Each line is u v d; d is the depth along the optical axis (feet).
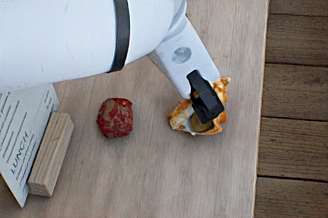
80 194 2.528
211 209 2.453
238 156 2.566
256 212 5.073
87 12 1.411
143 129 2.667
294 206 5.076
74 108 2.748
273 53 5.897
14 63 1.375
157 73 2.815
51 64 1.409
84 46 1.427
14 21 1.345
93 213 2.480
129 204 2.489
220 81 2.544
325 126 5.444
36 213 2.498
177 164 2.567
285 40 5.965
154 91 2.765
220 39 2.890
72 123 2.665
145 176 2.549
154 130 2.660
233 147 2.590
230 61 2.821
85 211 2.487
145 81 2.797
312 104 5.570
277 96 5.641
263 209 5.082
